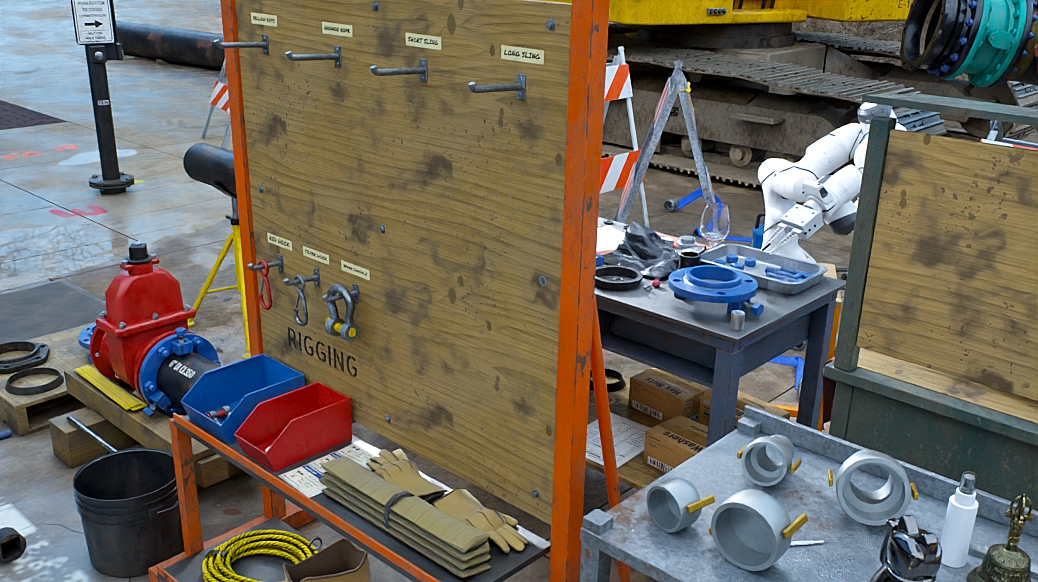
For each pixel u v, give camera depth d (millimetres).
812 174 3097
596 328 2013
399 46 2107
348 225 2395
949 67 5860
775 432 1855
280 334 2741
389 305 2365
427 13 2023
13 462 3442
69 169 7407
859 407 2232
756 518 1486
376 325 2421
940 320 2028
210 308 4838
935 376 2178
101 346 3480
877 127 2005
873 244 2085
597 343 2032
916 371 2201
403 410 2435
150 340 3377
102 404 3440
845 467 1564
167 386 3236
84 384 3512
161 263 5449
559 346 1991
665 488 1535
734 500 1451
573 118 1816
